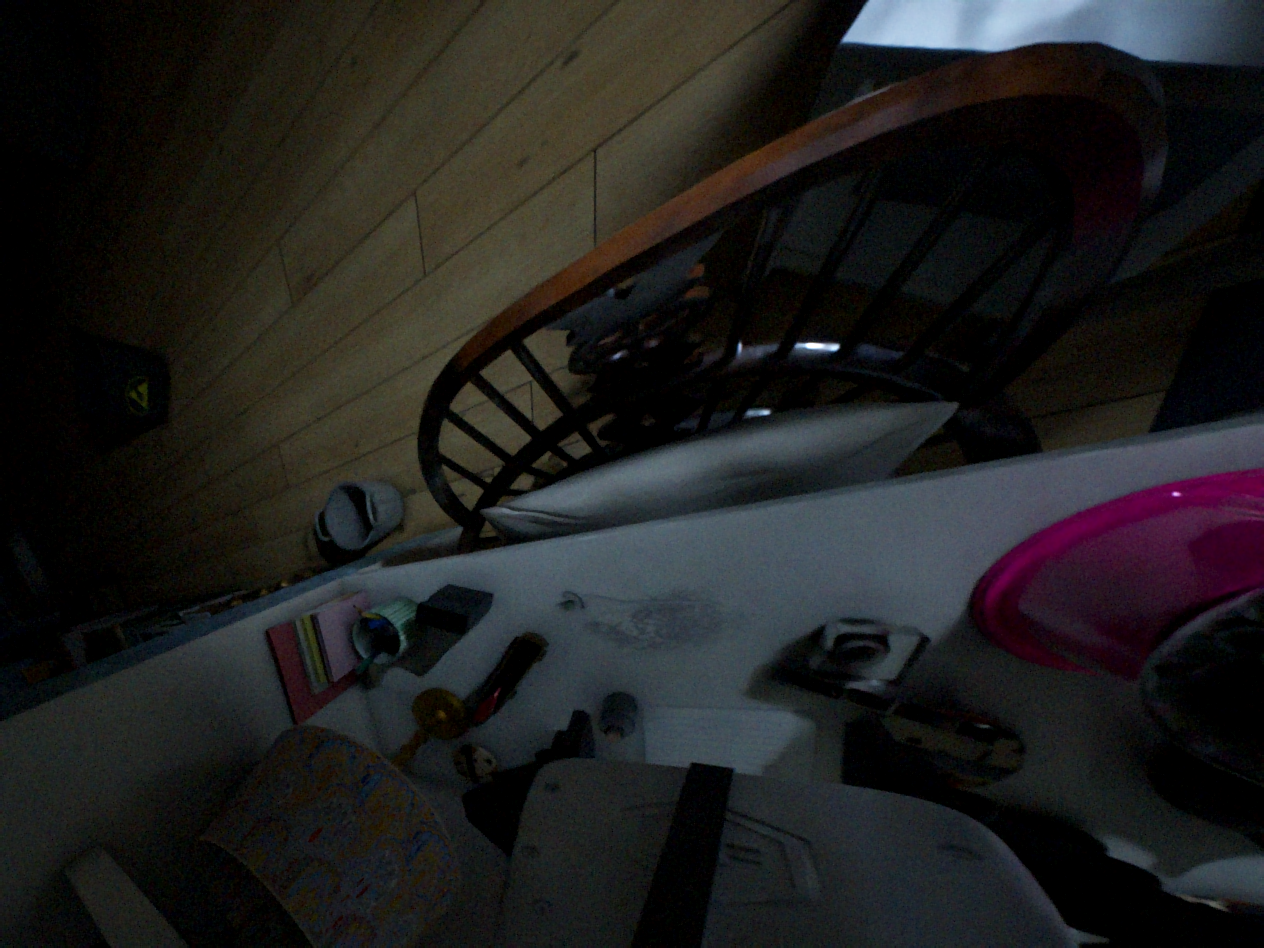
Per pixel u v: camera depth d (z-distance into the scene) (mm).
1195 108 388
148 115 1436
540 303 290
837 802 105
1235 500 241
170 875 533
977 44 266
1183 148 397
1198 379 558
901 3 275
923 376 361
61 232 2016
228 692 589
